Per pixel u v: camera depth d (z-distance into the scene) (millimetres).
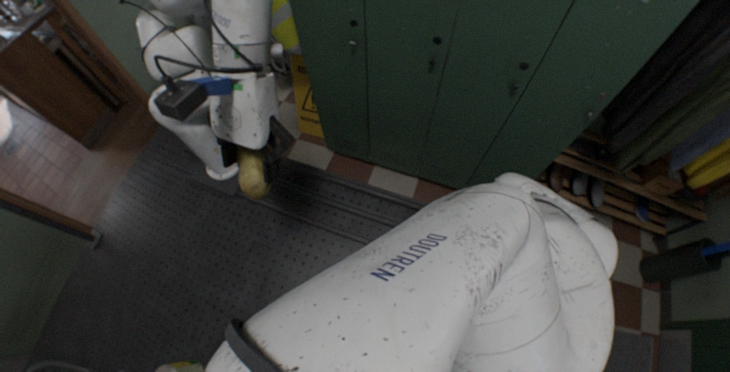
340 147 1684
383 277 86
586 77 712
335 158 1852
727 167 645
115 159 1884
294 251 672
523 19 653
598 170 1285
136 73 1445
